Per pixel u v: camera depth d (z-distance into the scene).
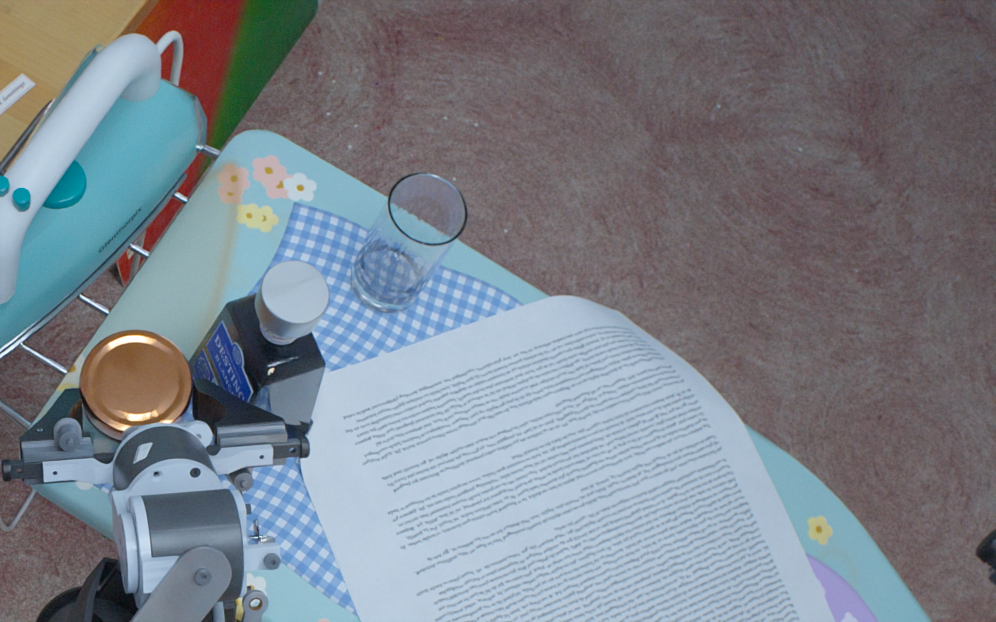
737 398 1.793
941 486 1.754
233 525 0.578
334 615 0.808
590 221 1.875
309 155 0.905
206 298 0.871
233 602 0.662
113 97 0.782
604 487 0.832
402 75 1.947
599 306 0.906
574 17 1.990
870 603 0.809
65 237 0.828
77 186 0.821
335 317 0.867
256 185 0.897
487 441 0.841
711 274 1.852
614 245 1.864
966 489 1.753
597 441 0.842
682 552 0.818
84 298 0.889
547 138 1.918
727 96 1.951
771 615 0.806
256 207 0.892
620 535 0.822
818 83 1.966
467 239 1.863
